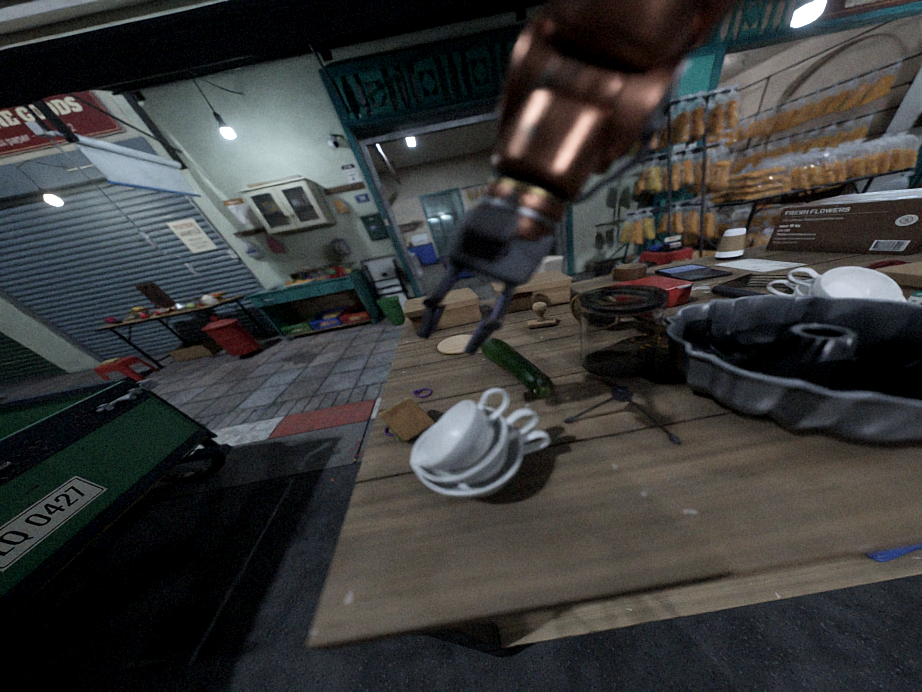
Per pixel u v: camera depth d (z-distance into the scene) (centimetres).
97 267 308.0
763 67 460.5
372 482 30.2
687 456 26.1
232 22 127.6
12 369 373.5
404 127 270.8
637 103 13.4
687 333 39.6
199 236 299.6
